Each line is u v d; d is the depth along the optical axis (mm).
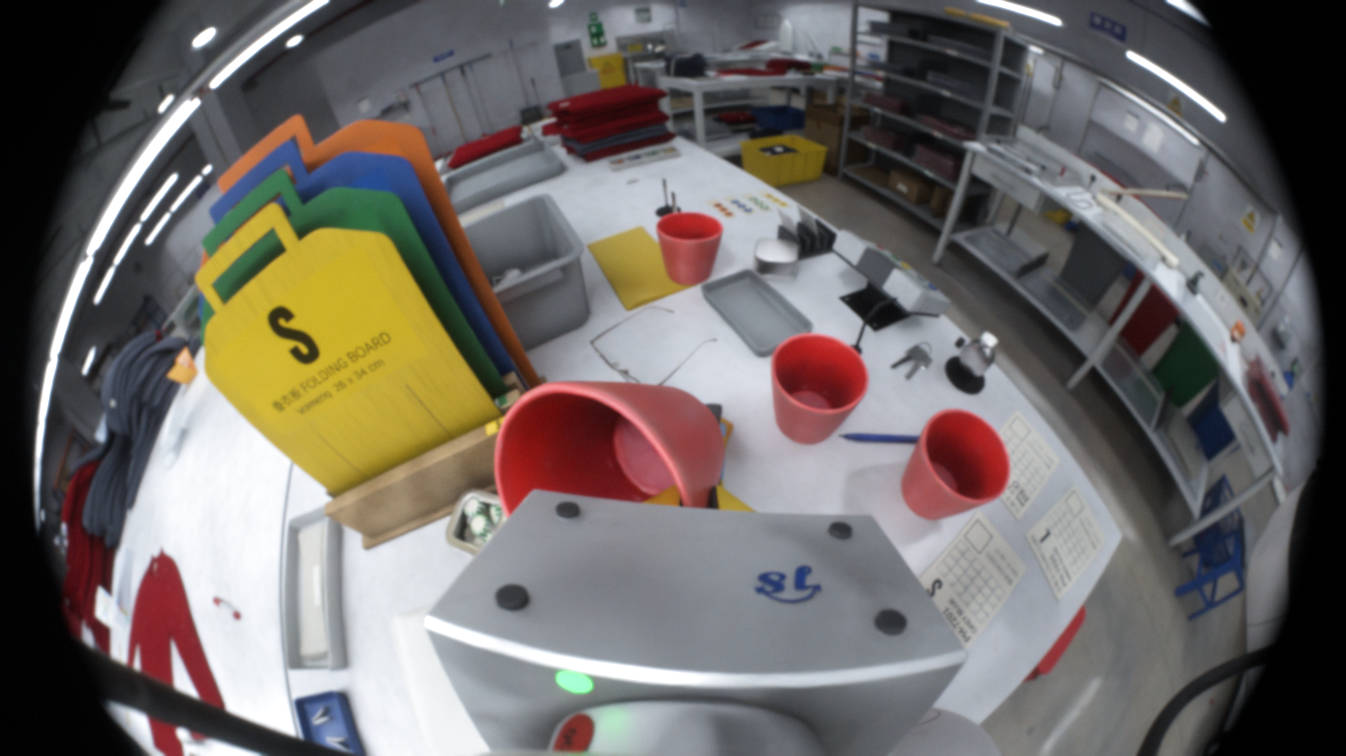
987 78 1351
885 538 82
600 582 66
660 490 244
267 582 348
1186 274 671
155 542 353
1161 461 968
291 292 201
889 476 396
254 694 220
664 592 65
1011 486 357
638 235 744
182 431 604
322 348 244
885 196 2619
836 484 401
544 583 63
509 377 411
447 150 4090
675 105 4342
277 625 307
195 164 2345
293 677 262
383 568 377
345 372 269
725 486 416
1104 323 1342
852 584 66
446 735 247
